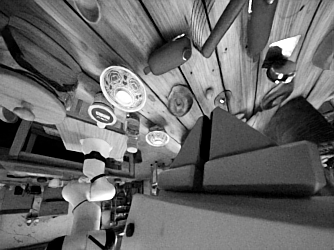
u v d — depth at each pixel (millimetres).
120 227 3954
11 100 130
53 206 1202
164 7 148
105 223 3658
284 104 369
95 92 274
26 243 2078
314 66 236
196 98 330
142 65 229
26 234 2114
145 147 2093
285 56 219
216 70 253
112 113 274
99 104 250
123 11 146
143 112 365
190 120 428
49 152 1242
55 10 132
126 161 2381
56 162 925
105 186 558
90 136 550
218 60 239
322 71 249
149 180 4830
